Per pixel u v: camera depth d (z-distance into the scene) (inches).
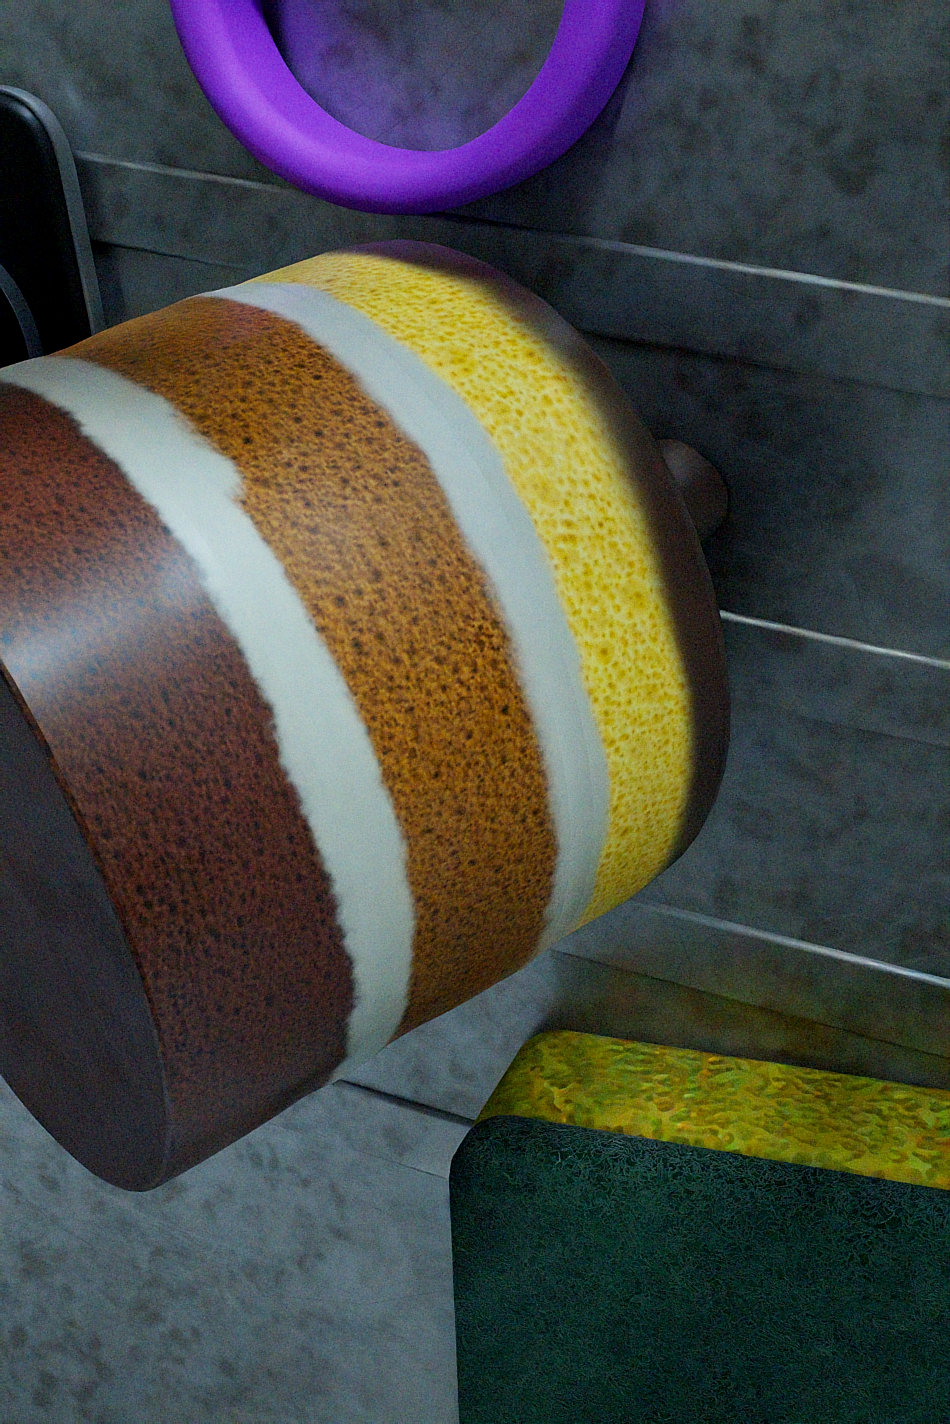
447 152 9.23
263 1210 12.66
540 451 7.74
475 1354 10.82
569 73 8.82
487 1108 10.72
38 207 10.32
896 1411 10.00
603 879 8.42
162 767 6.80
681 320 9.65
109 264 10.66
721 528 10.01
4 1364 14.00
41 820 6.97
